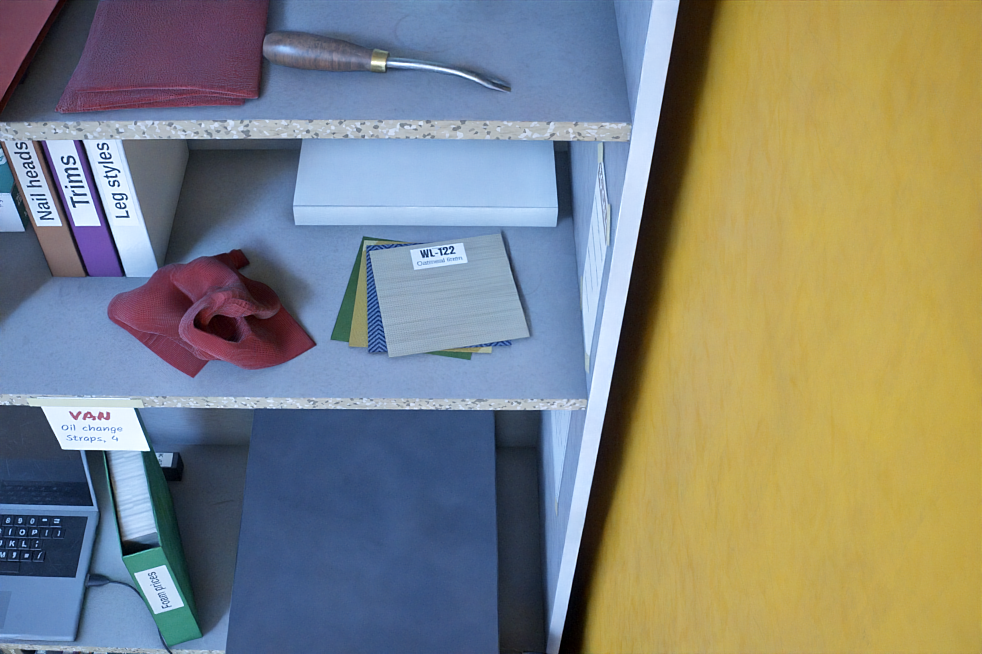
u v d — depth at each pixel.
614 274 0.995
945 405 0.433
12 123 0.843
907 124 0.471
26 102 0.858
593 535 1.581
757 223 0.721
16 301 1.203
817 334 0.597
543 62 0.906
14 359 1.154
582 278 1.191
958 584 0.416
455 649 1.480
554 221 1.294
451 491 1.628
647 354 1.144
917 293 0.462
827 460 0.577
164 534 1.513
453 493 1.627
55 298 1.208
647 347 1.145
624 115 0.868
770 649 0.675
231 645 1.469
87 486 1.742
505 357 1.181
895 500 0.483
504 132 0.868
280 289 1.227
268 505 1.602
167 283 1.171
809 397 0.610
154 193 1.200
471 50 0.912
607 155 1.007
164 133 0.858
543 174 1.312
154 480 1.583
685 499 0.944
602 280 1.040
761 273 0.711
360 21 0.932
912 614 0.460
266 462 1.645
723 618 0.799
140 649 1.650
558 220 1.307
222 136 0.862
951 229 0.428
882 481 0.499
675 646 0.974
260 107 0.860
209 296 1.140
